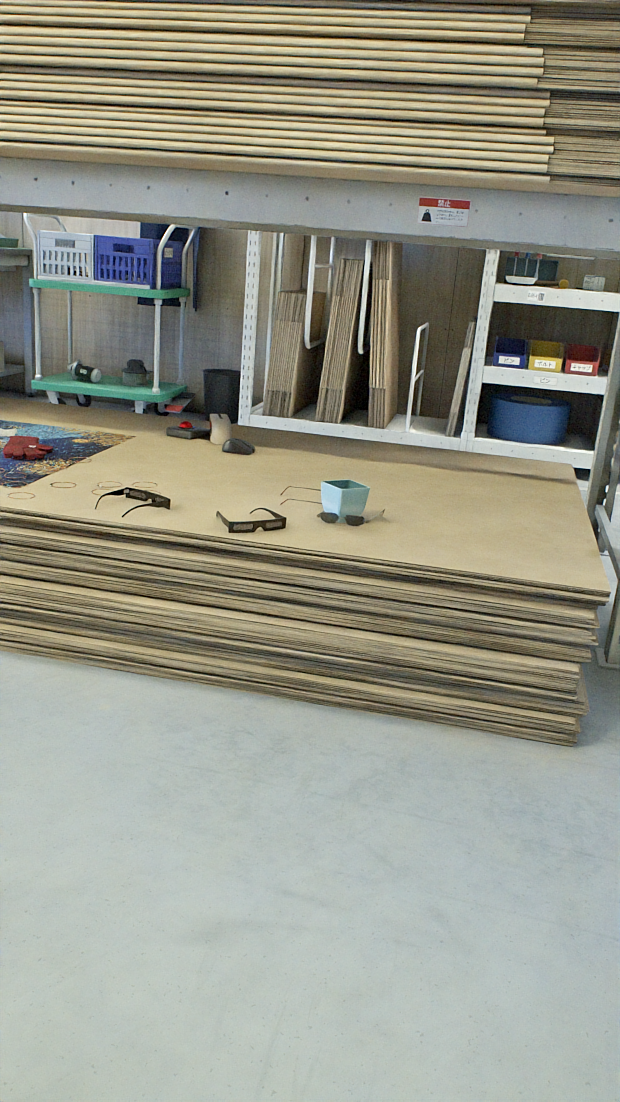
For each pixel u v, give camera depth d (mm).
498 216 2080
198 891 1408
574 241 2063
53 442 2744
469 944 1344
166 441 2886
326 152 1865
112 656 2091
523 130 1805
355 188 2126
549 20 1772
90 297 5290
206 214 2215
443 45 1771
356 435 4591
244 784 1699
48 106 1984
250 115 1903
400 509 2320
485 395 4993
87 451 2663
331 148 1863
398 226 2132
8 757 1724
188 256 5100
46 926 1312
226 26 1882
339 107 1857
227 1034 1157
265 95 1876
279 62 1836
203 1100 1064
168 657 2056
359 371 4973
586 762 1873
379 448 3045
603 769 1852
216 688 2059
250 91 1886
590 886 1494
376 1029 1182
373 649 1944
